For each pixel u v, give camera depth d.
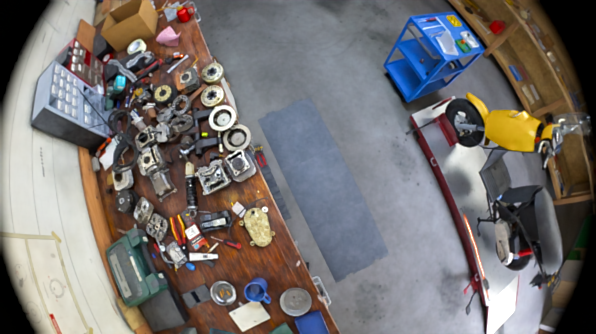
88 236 0.799
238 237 0.959
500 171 1.423
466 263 1.779
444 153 1.769
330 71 2.065
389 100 2.021
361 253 1.808
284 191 1.892
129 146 1.024
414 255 1.804
